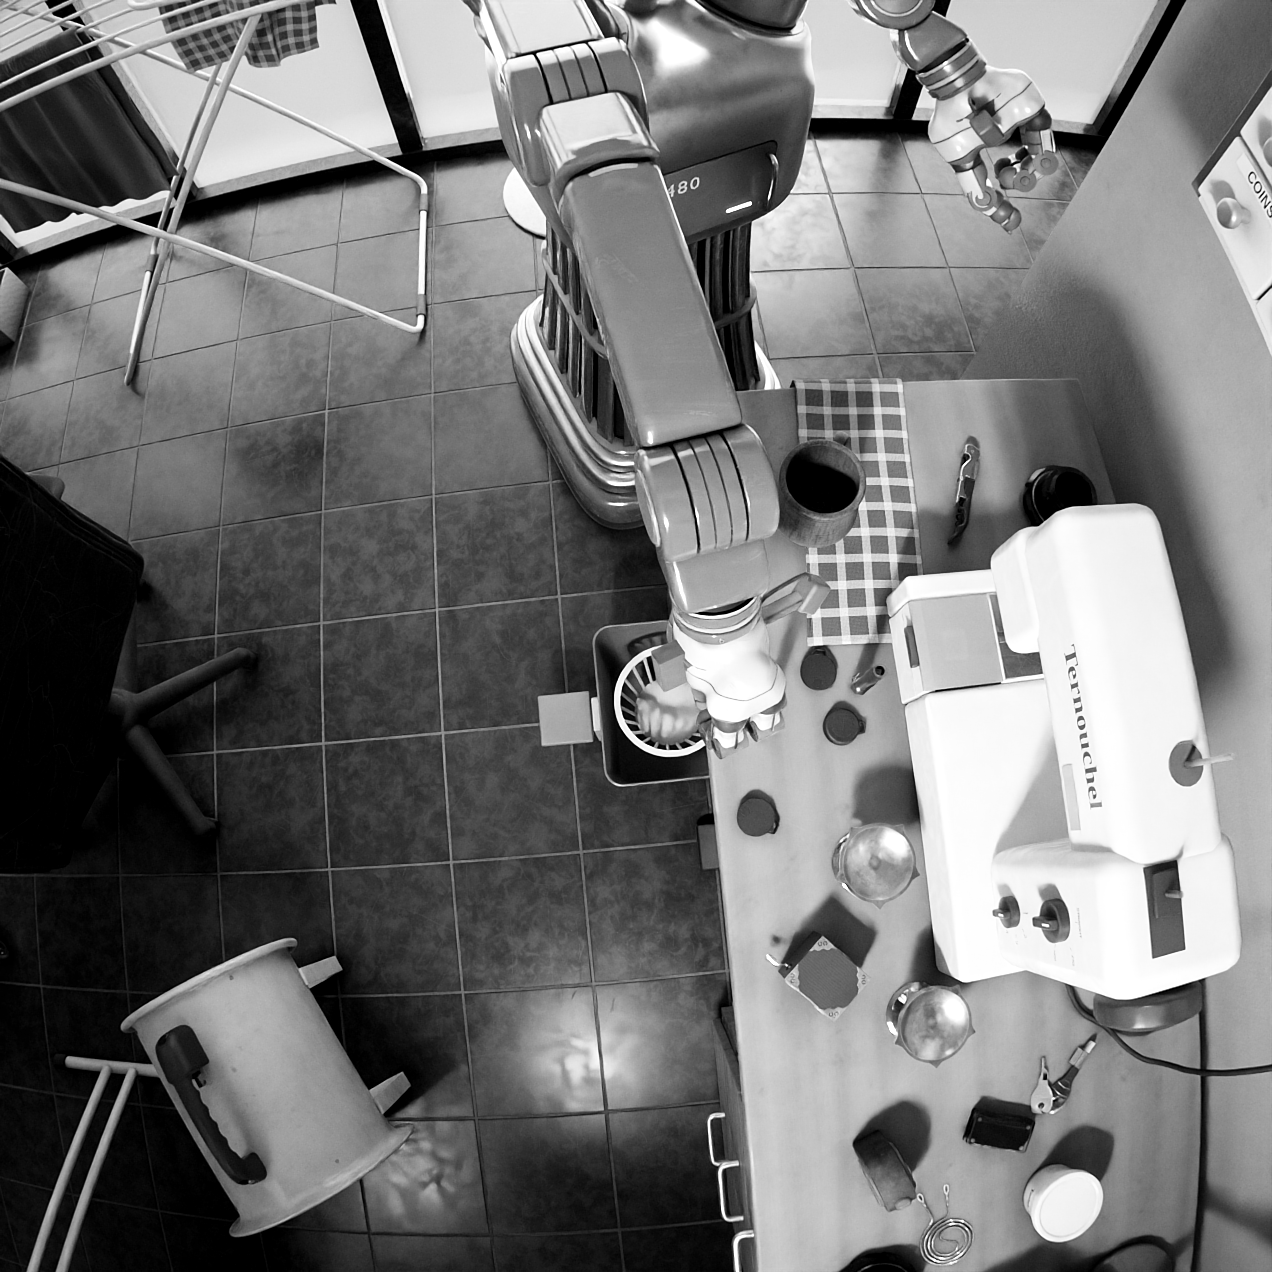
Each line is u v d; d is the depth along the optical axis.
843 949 0.751
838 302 1.775
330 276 1.839
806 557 0.839
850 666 0.813
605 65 0.459
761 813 0.775
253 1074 1.090
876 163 1.878
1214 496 0.722
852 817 0.779
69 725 1.022
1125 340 0.833
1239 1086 0.678
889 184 1.860
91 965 1.483
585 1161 1.385
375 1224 1.358
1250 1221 0.604
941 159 1.881
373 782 1.560
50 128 1.094
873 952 0.749
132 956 1.487
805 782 0.789
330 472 1.713
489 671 1.603
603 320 0.450
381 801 1.551
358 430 1.734
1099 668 0.518
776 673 0.535
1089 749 0.526
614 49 0.460
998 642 0.736
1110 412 0.895
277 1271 1.330
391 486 1.700
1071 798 0.554
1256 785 0.689
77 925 1.503
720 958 1.467
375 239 1.860
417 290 1.816
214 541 1.687
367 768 1.566
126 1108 1.411
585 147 0.434
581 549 1.653
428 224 1.864
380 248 1.852
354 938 1.492
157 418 1.769
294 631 1.634
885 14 0.504
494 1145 1.395
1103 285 0.853
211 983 1.128
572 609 1.626
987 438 0.867
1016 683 0.730
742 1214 1.014
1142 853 0.484
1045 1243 0.666
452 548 1.663
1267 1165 0.601
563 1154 1.389
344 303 1.613
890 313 1.766
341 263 1.847
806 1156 0.705
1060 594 0.550
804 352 1.745
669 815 1.530
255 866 1.527
